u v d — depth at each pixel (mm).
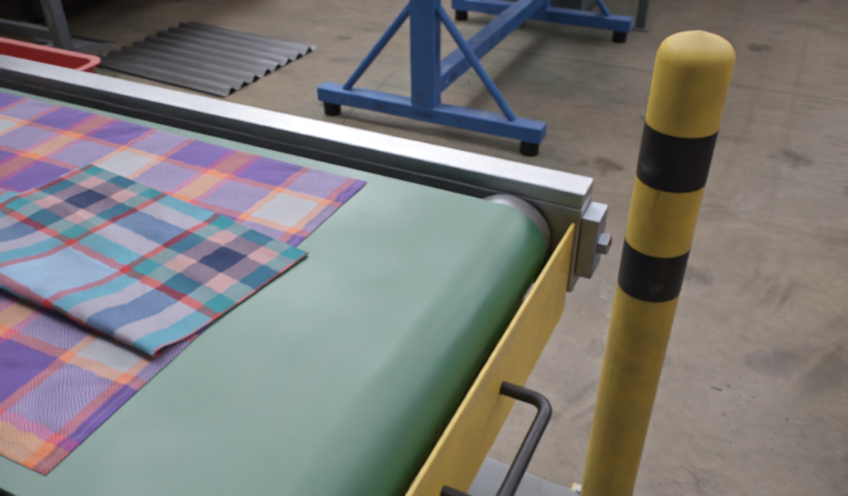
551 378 1589
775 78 2878
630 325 997
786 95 2749
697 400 1532
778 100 2714
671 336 1691
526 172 646
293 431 429
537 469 1397
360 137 704
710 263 1914
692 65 788
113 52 3147
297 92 2834
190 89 2871
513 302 578
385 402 452
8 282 526
